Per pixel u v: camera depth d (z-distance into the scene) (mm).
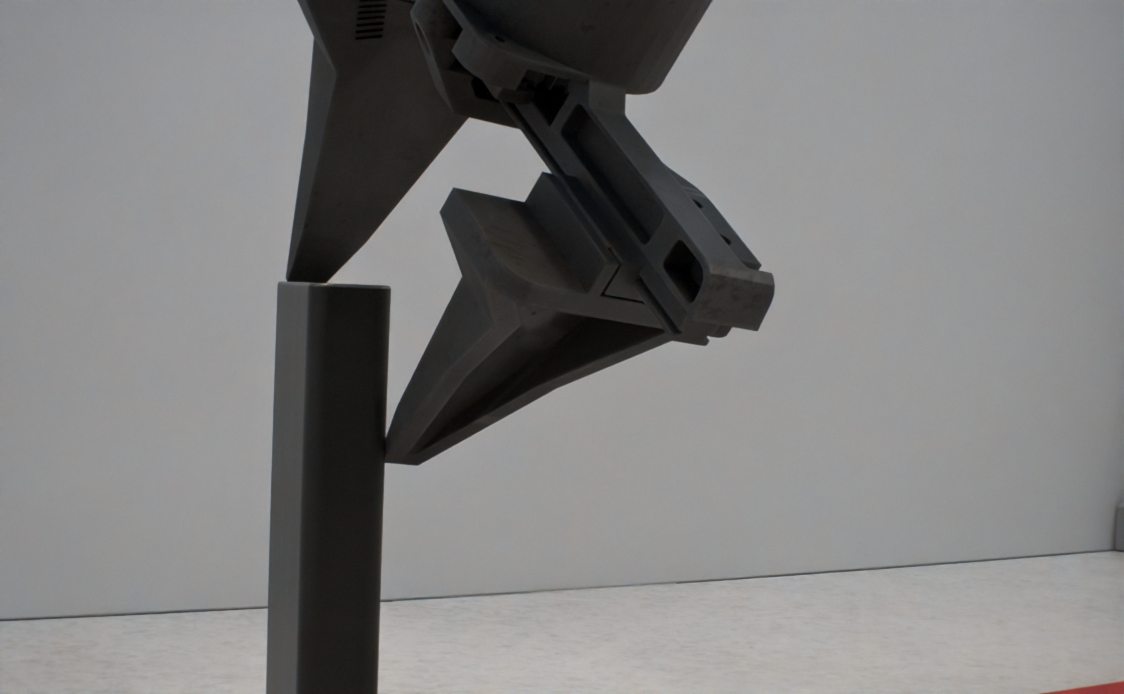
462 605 764
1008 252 953
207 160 713
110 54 689
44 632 660
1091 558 976
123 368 699
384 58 416
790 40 866
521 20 350
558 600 786
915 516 926
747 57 853
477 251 335
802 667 660
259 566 734
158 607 712
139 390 703
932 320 925
